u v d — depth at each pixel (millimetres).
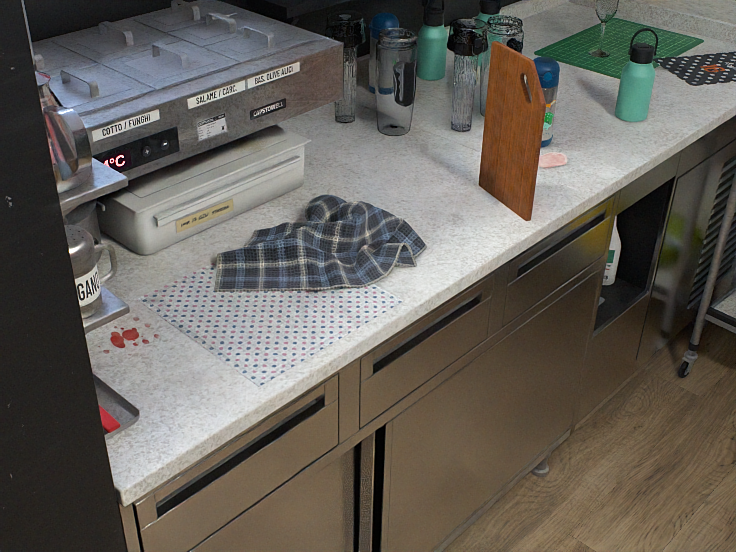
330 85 1700
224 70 1553
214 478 1315
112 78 1498
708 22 2636
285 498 1541
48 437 1020
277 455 1402
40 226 905
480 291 1691
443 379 1707
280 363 1362
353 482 1690
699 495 2368
